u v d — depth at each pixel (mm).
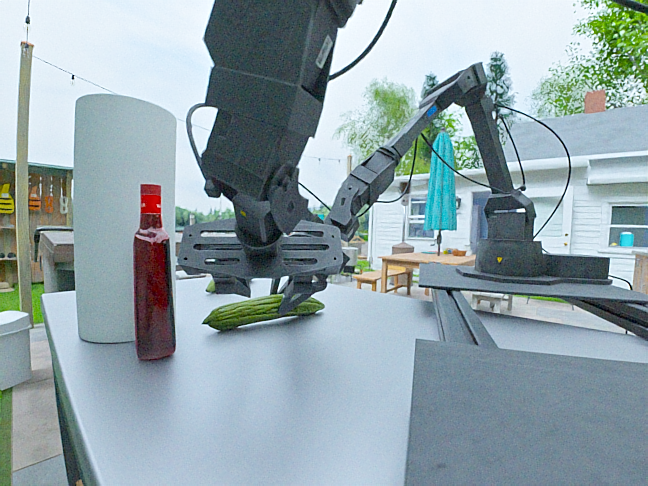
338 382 246
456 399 143
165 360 273
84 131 288
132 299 311
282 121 139
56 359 264
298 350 313
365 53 206
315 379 251
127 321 309
